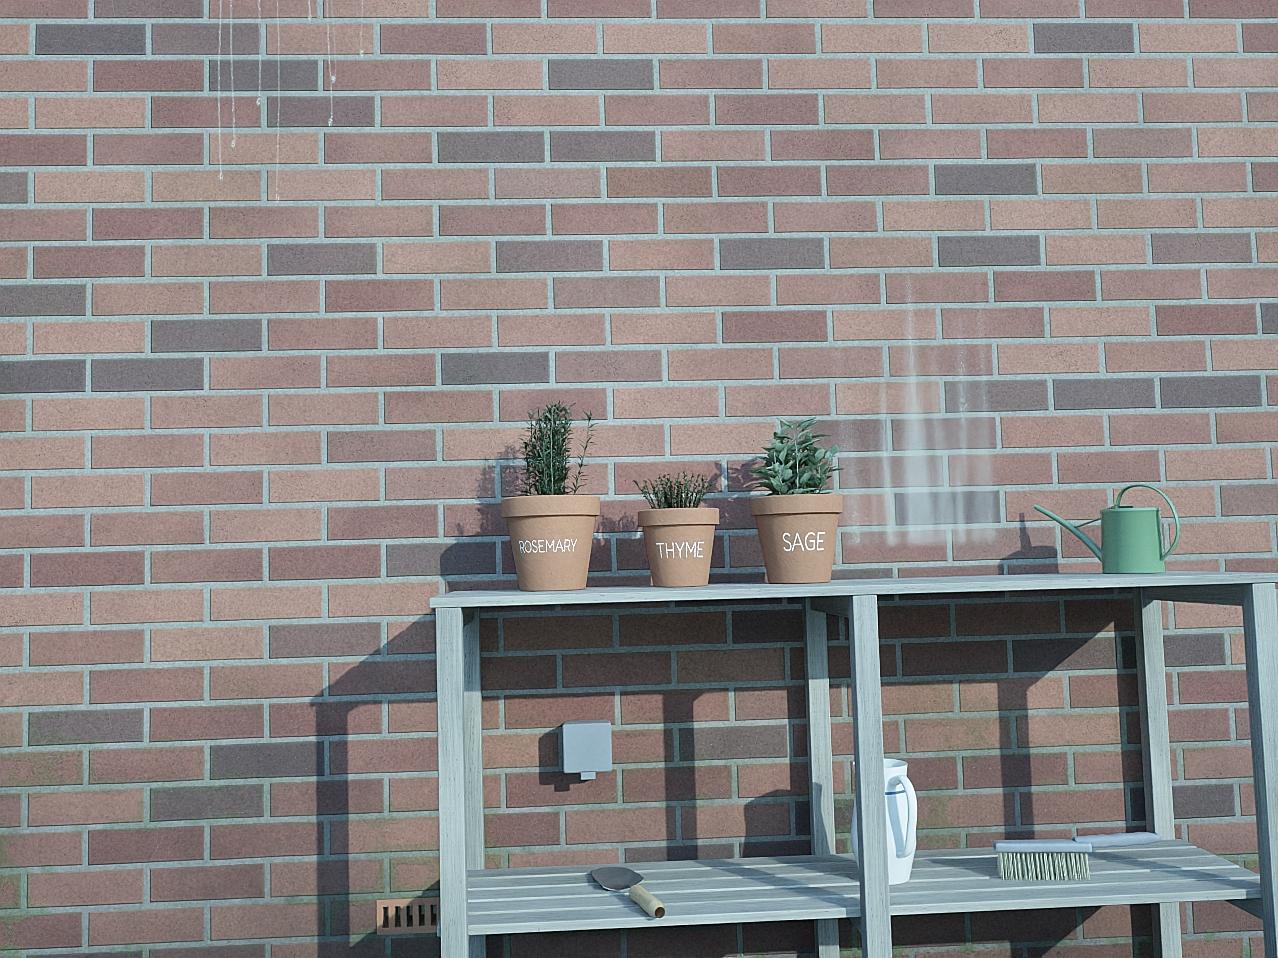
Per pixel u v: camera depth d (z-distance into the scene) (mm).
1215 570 2376
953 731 2321
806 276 2372
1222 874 2023
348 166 2335
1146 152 2435
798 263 2373
